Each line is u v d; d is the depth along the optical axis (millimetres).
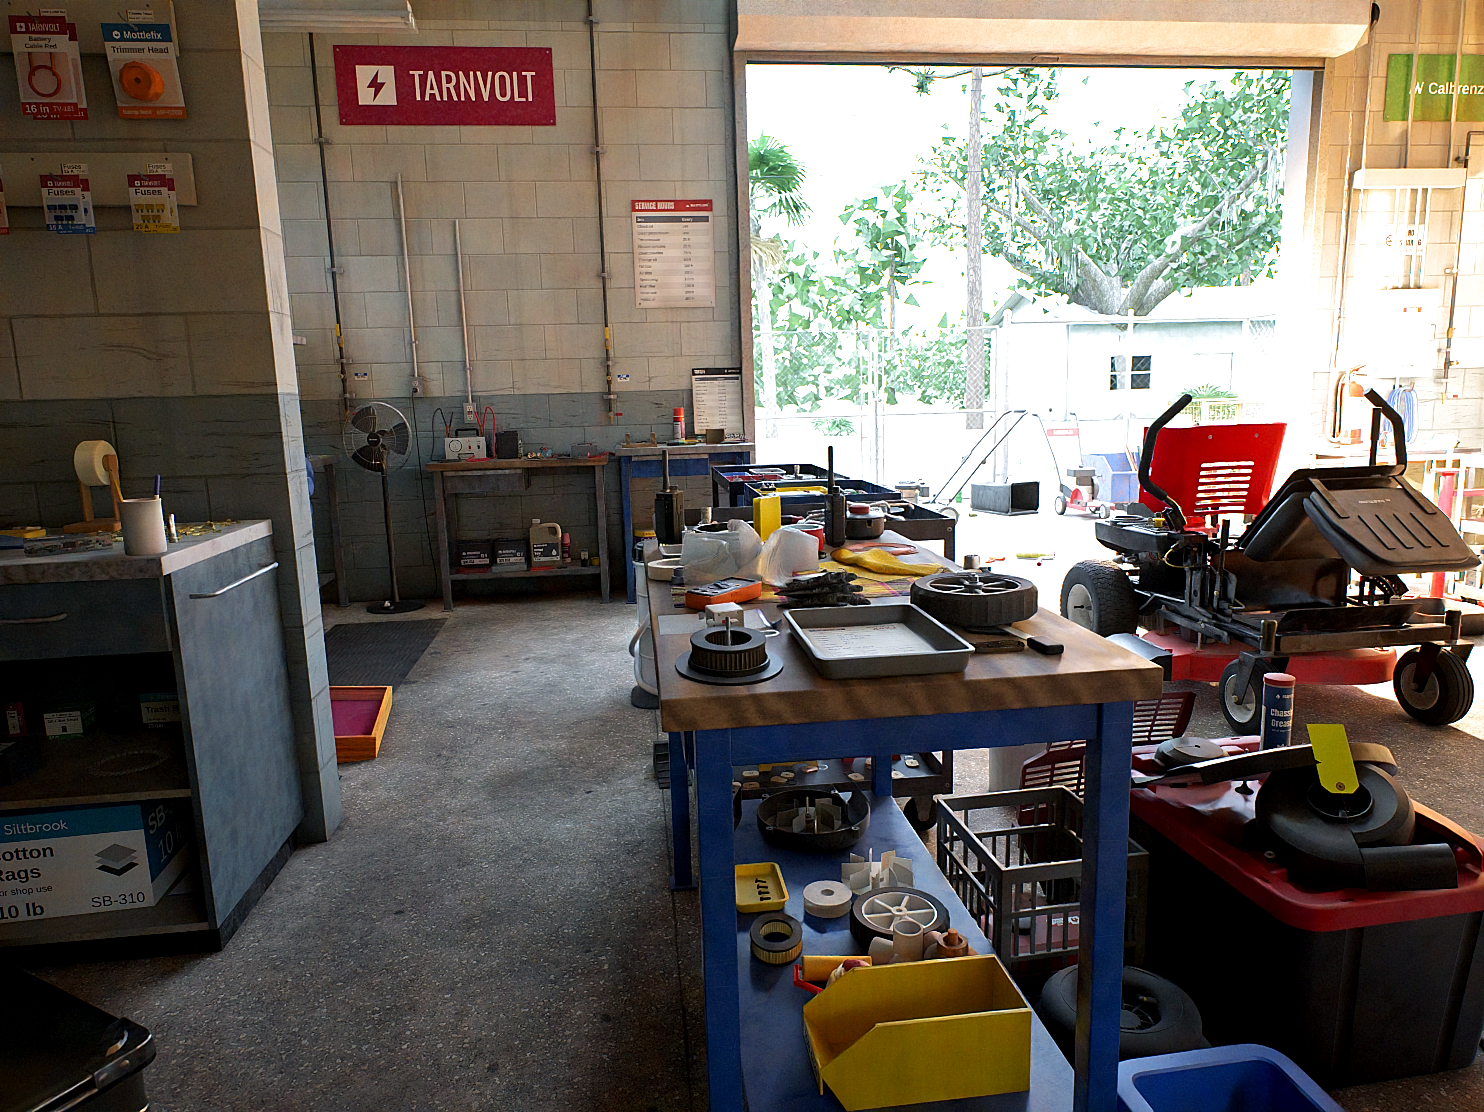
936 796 2812
